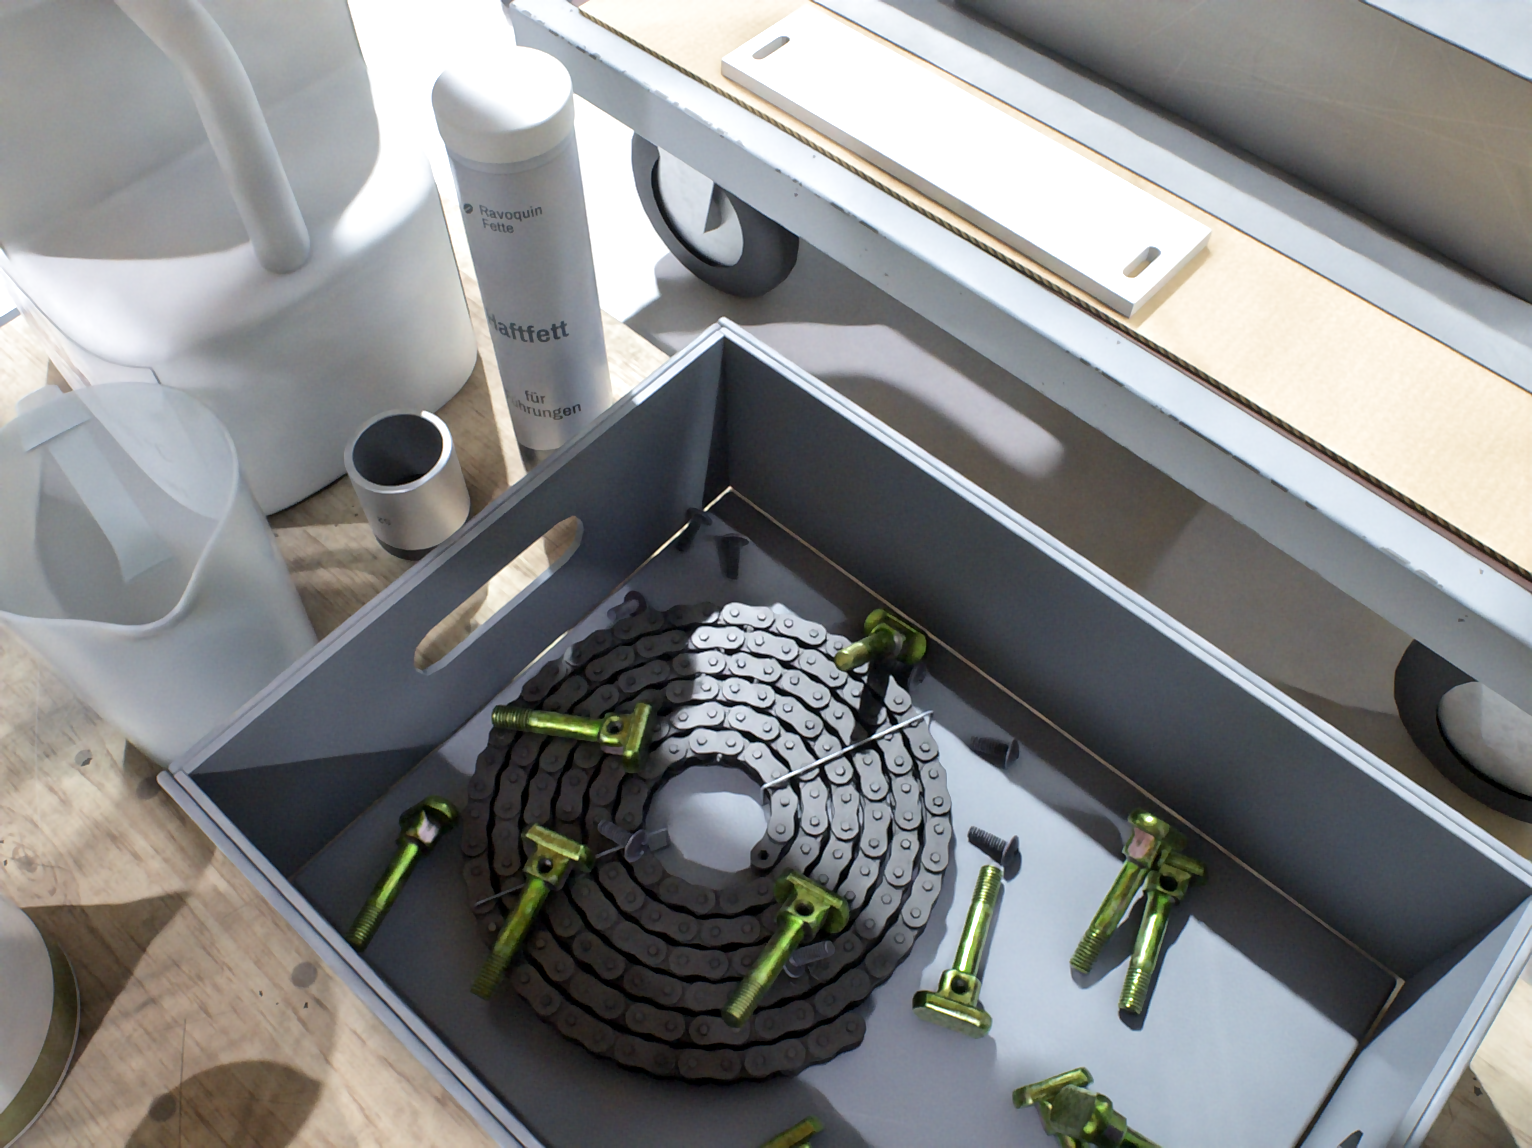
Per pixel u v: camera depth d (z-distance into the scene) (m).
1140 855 0.529
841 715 0.580
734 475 0.661
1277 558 0.914
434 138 1.145
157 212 0.578
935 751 0.572
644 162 0.986
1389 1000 0.543
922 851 0.547
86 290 0.560
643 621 0.606
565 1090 0.511
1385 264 0.744
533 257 0.530
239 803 0.500
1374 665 0.869
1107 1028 0.525
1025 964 0.539
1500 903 0.463
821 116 0.792
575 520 0.671
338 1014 0.537
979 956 0.531
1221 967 0.539
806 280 1.054
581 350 0.586
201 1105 0.517
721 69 0.835
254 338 0.580
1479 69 0.664
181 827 0.580
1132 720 0.554
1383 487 0.664
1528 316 0.724
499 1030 0.523
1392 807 0.471
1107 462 0.958
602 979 0.529
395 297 0.627
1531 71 0.652
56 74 0.522
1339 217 0.764
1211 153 0.793
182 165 0.587
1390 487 0.661
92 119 0.545
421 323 0.653
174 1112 0.515
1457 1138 0.513
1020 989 0.534
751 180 0.817
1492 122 0.678
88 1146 0.507
